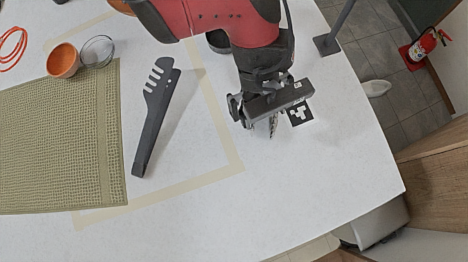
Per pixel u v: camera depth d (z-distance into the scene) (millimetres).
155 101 597
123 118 648
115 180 613
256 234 593
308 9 722
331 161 630
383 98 1592
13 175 608
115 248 580
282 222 599
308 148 636
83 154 625
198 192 612
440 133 1183
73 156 623
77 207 596
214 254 583
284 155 632
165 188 613
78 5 727
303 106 658
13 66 681
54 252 571
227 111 654
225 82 669
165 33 356
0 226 578
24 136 633
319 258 1386
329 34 640
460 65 1346
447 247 770
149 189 612
